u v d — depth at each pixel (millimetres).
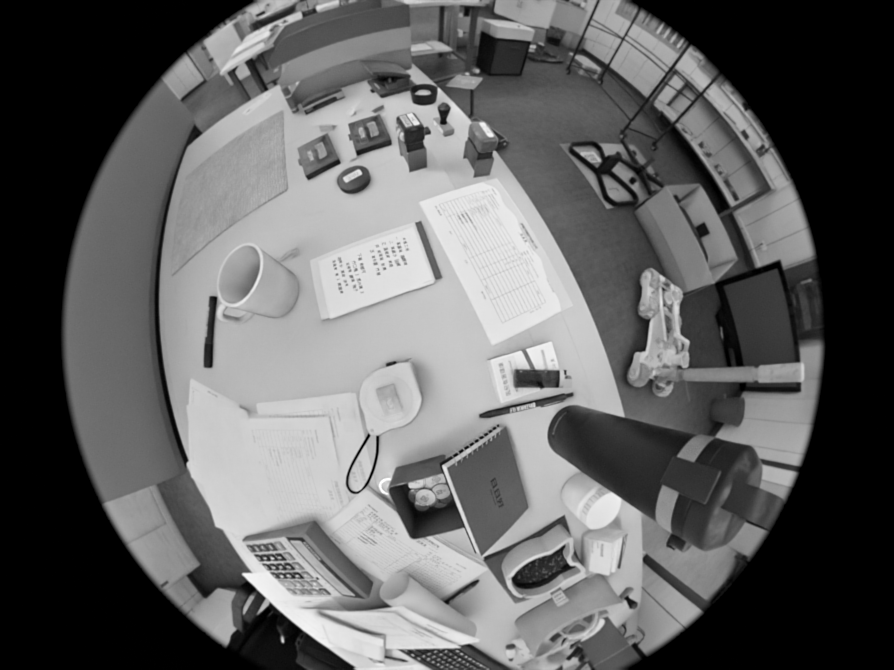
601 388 313
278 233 325
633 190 1167
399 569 261
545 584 245
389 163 346
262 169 338
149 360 281
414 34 1489
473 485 238
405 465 286
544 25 1378
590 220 1167
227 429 280
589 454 199
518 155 1205
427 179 343
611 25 901
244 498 265
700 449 91
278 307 278
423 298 319
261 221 327
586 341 320
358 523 268
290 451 281
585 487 255
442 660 207
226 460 272
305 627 224
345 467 288
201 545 797
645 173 1199
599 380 314
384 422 265
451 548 271
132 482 135
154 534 526
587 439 212
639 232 1181
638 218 1183
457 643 187
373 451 293
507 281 325
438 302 319
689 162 1389
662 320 947
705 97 629
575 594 239
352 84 382
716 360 1106
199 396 286
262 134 353
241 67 1212
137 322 261
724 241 917
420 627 193
